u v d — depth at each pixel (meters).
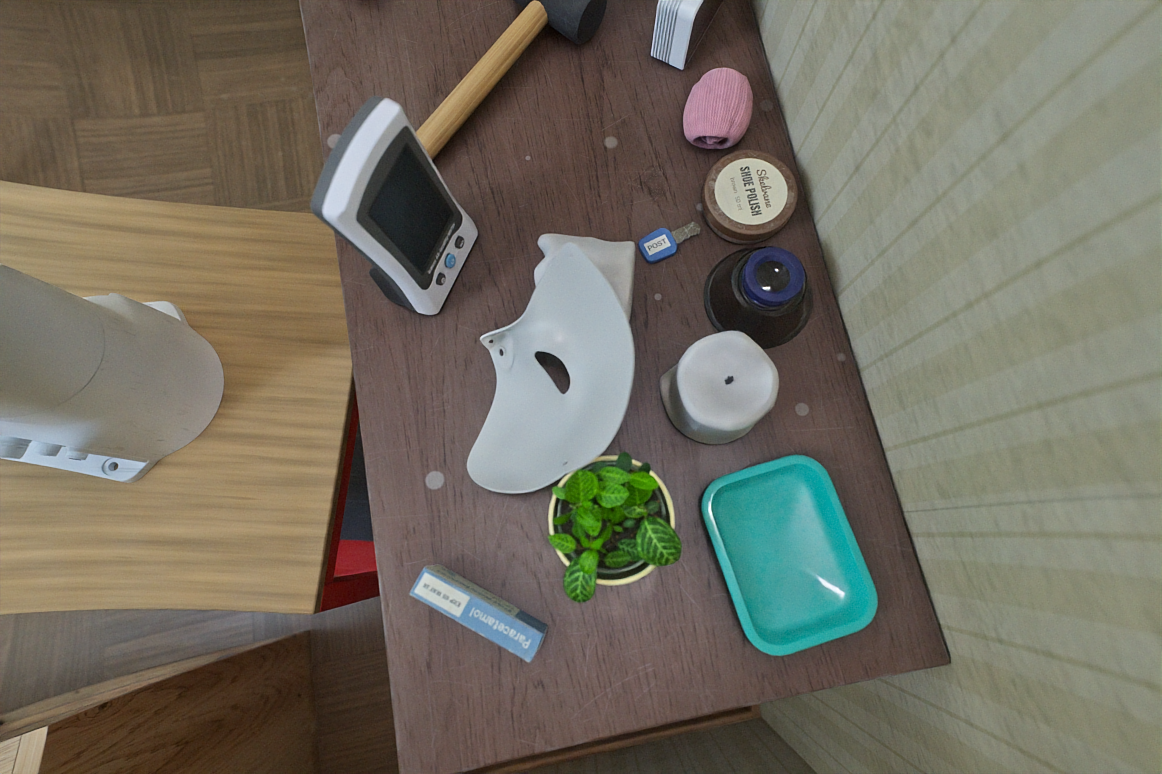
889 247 0.454
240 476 0.662
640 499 0.426
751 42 0.595
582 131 0.573
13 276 0.491
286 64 1.500
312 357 0.690
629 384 0.425
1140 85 0.274
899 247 0.442
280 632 1.231
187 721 0.858
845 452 0.513
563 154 0.568
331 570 0.673
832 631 0.462
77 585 0.638
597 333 0.461
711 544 0.496
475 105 0.556
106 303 0.601
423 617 0.481
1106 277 0.295
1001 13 0.329
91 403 0.554
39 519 0.651
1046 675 0.390
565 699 0.470
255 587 0.639
